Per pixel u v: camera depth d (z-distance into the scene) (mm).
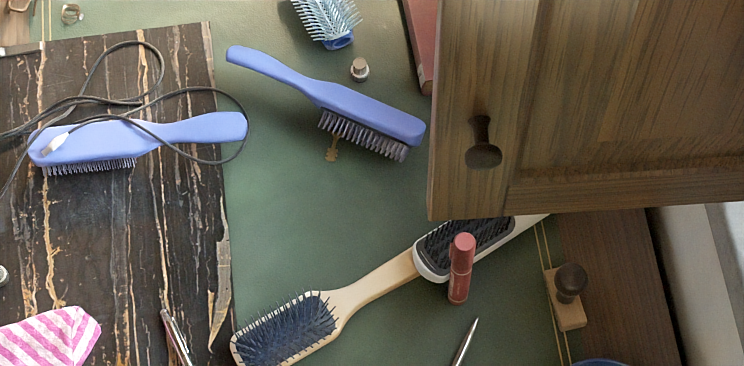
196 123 1274
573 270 1171
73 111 1330
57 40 1369
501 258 1254
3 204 1284
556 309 1211
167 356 1212
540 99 736
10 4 1353
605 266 1249
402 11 1381
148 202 1283
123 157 1270
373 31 1371
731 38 678
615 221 1269
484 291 1239
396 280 1227
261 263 1255
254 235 1268
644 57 690
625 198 848
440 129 746
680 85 720
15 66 1355
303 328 1198
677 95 730
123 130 1273
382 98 1334
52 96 1338
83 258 1257
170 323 1216
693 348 1216
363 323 1226
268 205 1282
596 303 1232
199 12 1385
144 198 1285
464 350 1203
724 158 817
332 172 1297
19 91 1342
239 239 1267
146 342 1218
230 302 1235
